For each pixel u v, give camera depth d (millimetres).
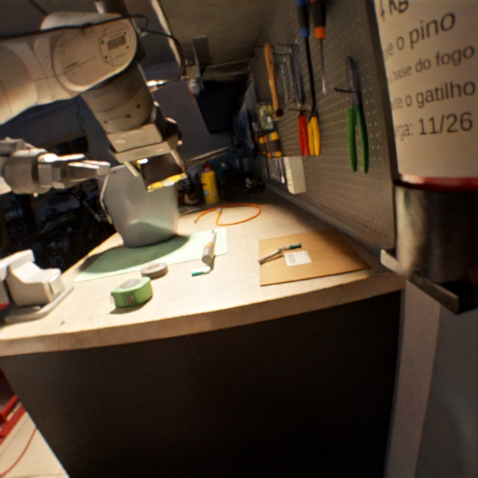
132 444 593
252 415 574
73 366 531
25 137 5149
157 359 529
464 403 362
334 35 514
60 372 535
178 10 832
